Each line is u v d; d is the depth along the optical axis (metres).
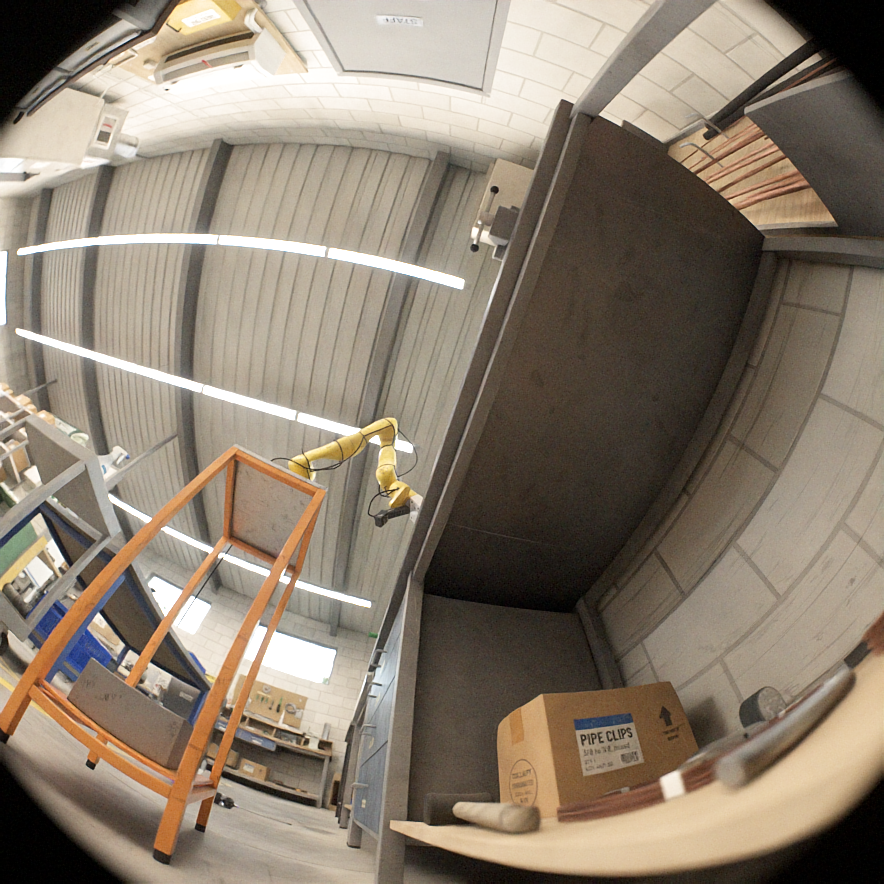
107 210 1.974
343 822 0.889
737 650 0.411
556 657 0.771
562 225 0.511
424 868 0.322
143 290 2.612
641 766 0.275
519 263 0.550
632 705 0.391
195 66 0.493
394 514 1.002
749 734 0.142
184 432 3.312
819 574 0.297
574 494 0.780
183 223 2.332
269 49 0.582
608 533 0.842
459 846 0.120
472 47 0.719
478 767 0.449
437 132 1.704
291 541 0.649
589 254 0.534
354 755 1.338
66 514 0.822
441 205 2.486
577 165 0.449
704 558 0.612
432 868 0.325
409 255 2.478
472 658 0.721
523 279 0.529
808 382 0.403
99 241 1.855
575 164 0.421
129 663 2.521
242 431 3.487
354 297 2.858
